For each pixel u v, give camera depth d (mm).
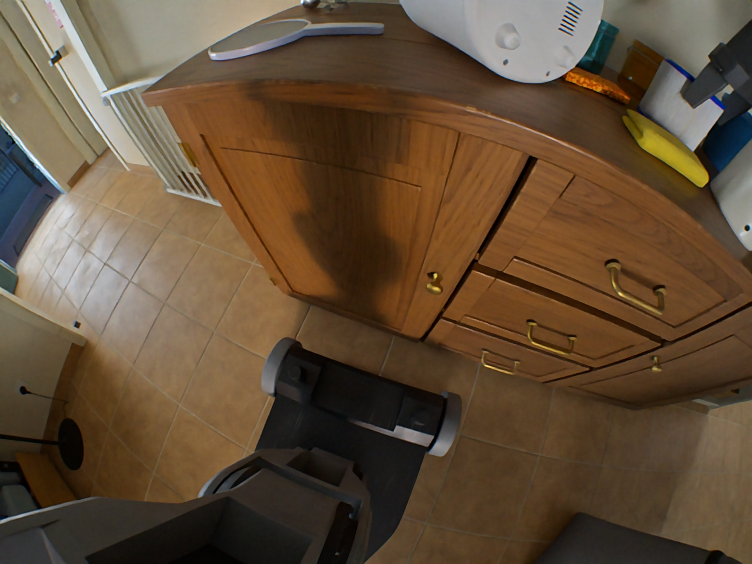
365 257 497
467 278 424
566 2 118
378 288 597
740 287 129
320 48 248
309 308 1035
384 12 345
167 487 725
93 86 791
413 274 492
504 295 432
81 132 1447
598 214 216
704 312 211
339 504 254
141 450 780
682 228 150
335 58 229
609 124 187
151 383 906
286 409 721
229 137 334
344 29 265
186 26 517
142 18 466
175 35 548
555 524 628
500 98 188
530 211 259
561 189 217
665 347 320
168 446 799
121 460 749
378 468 647
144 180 1462
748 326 152
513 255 331
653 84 170
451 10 154
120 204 1385
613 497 624
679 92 134
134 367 933
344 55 232
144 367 933
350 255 512
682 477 554
